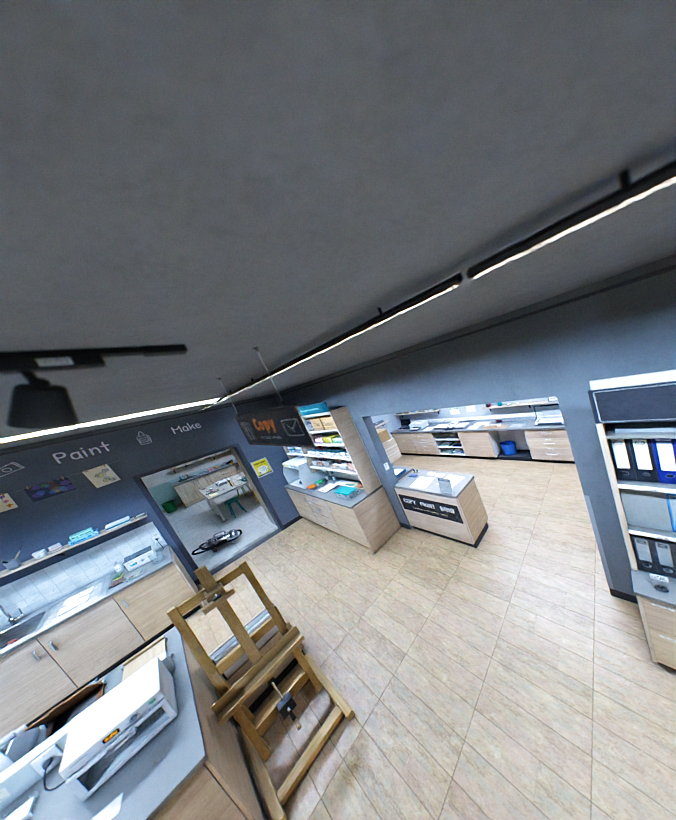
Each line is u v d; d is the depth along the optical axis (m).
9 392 0.744
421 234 0.434
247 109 0.195
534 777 1.175
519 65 0.211
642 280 1.172
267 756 1.410
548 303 1.429
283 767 1.407
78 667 2.130
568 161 0.342
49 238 0.265
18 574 2.324
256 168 0.244
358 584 2.580
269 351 1.039
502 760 1.247
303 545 3.512
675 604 1.213
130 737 1.111
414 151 0.268
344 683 1.739
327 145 0.239
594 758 1.187
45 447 2.547
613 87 0.251
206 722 1.242
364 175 0.283
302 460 4.028
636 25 0.203
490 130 0.265
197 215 0.282
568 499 3.107
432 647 1.829
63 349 0.542
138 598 2.439
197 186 0.248
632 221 0.605
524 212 0.445
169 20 0.144
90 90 0.164
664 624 1.295
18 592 2.290
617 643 1.593
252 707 1.700
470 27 0.179
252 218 0.306
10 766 1.065
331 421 2.995
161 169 0.224
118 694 1.191
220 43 0.158
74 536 2.473
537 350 1.556
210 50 0.160
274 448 4.201
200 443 3.481
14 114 0.167
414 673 1.697
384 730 1.456
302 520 4.254
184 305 0.479
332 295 0.608
